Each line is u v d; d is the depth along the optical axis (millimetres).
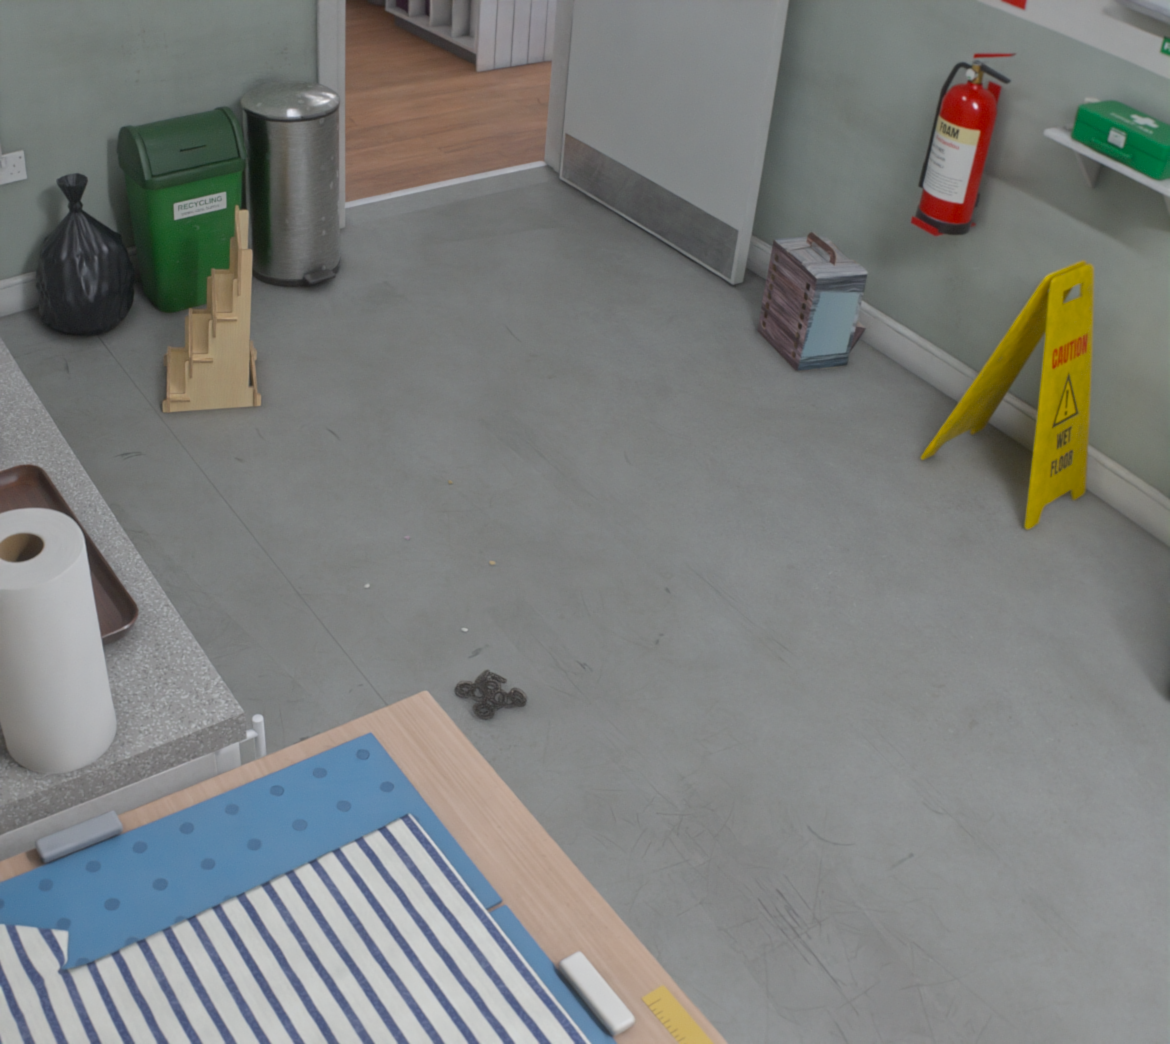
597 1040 986
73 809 1205
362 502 3035
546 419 3332
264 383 3438
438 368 3517
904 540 2969
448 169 4625
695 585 2826
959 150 3030
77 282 3484
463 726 2482
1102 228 2896
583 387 3460
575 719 2502
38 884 1090
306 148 3607
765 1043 1939
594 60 4178
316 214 3750
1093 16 2713
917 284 3488
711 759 2423
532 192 4480
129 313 3732
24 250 3653
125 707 1257
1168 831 2262
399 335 3654
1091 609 2782
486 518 2998
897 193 3444
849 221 3638
